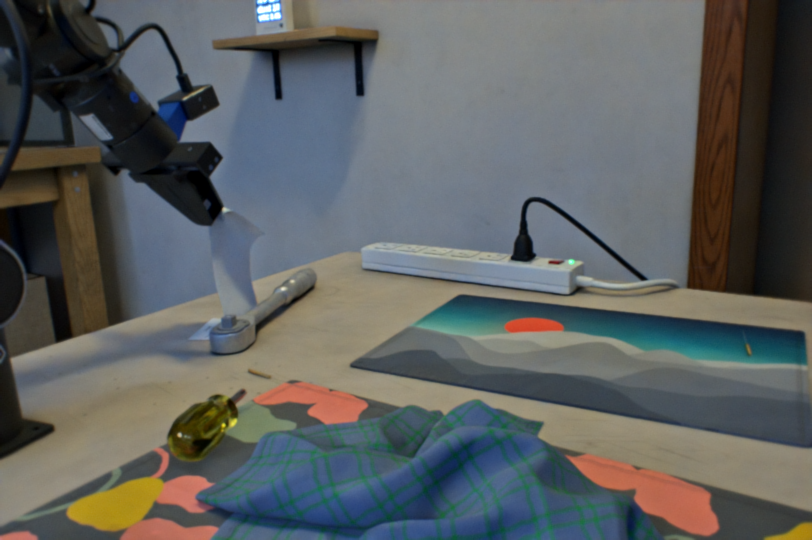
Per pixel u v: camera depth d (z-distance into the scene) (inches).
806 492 16.20
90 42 22.29
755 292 53.72
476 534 13.74
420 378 23.55
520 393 21.99
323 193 58.01
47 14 21.30
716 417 19.88
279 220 61.56
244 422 20.83
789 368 23.14
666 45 40.75
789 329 26.85
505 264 34.16
